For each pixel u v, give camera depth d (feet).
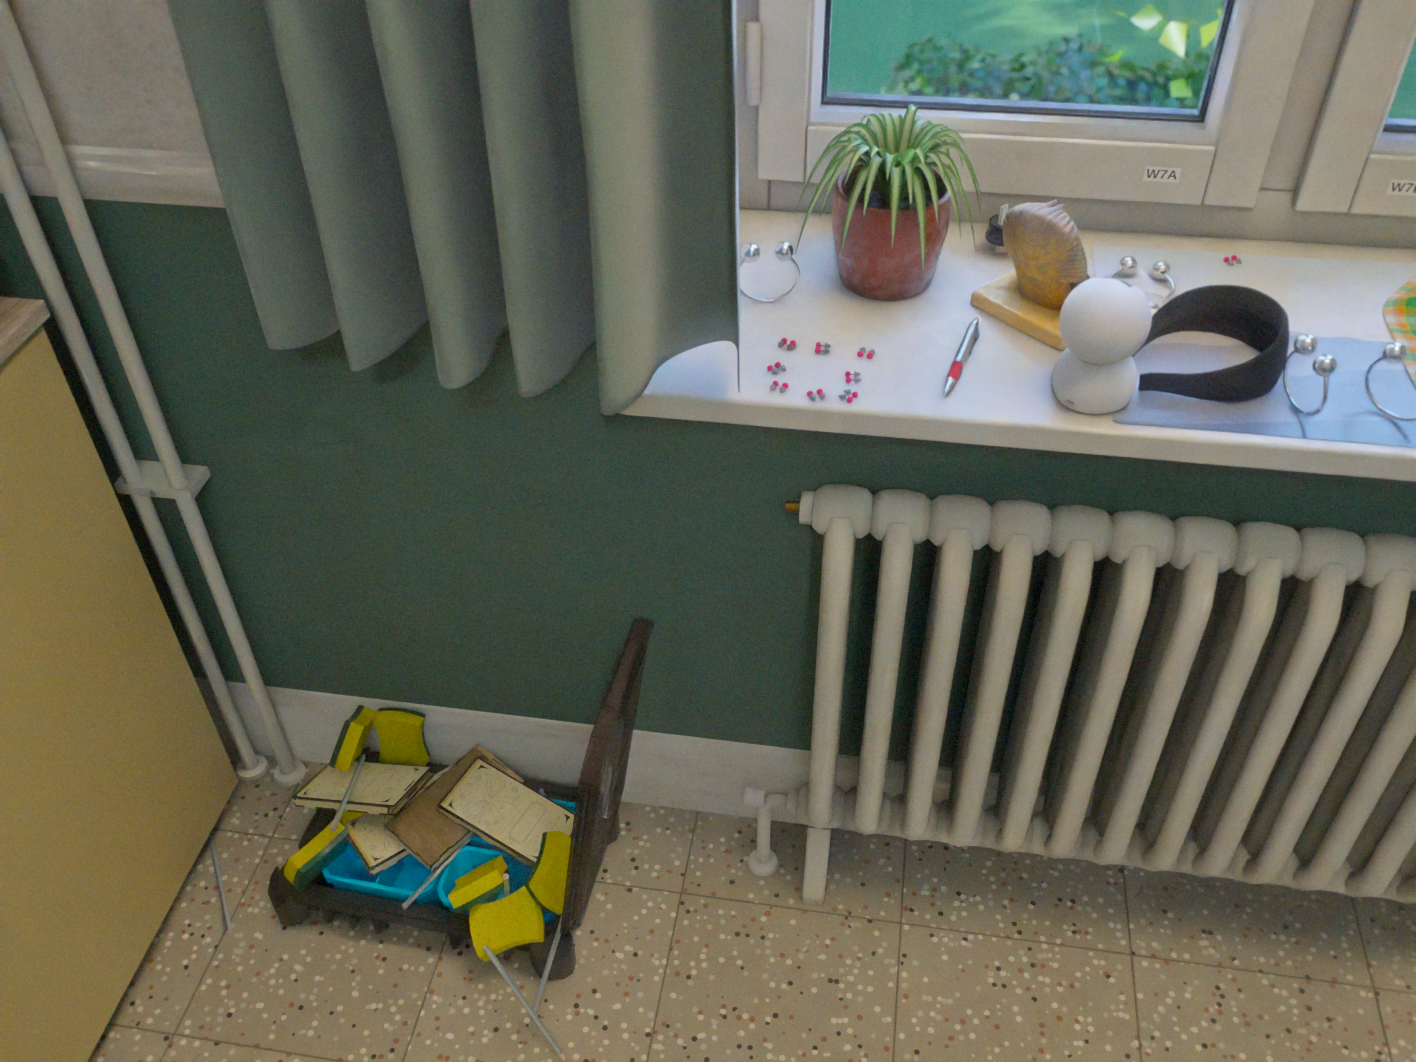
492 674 5.683
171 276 4.500
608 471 4.767
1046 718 4.565
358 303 3.717
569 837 5.408
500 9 2.992
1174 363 3.974
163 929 5.630
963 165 4.484
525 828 5.558
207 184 4.153
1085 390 3.732
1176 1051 5.123
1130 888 5.683
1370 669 4.153
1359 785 4.564
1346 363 3.957
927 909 5.626
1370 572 4.043
